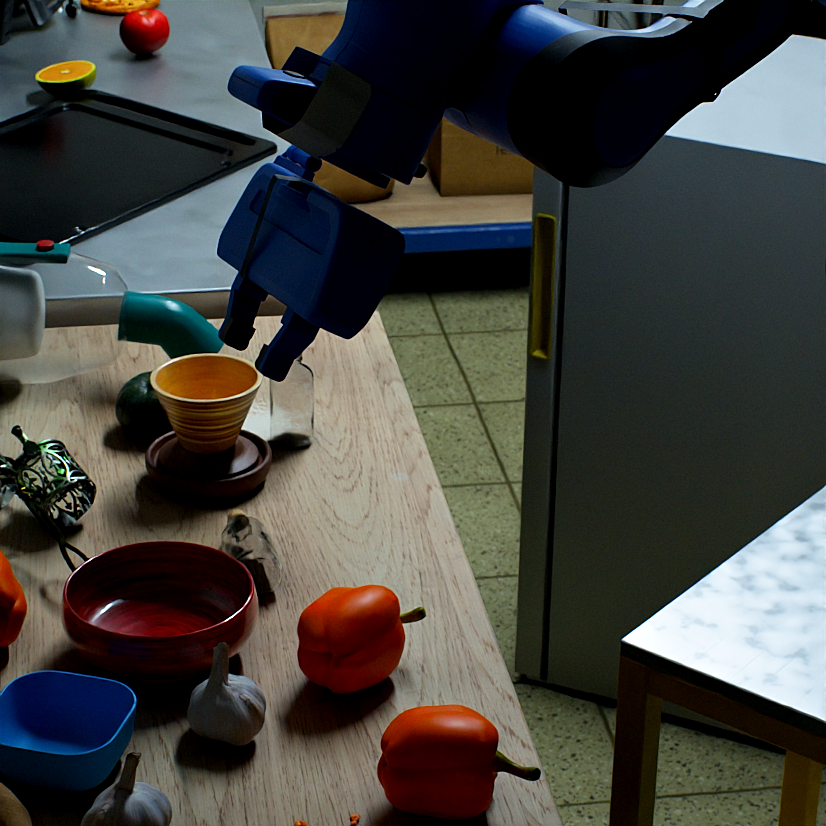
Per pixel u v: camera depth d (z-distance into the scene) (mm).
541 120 1486
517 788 1669
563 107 1480
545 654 3388
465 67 1533
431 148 4759
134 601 1855
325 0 4801
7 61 3045
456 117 1577
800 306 2972
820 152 2910
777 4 1584
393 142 1499
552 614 3335
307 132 1485
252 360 2294
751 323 3013
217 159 2714
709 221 2982
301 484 2069
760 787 3185
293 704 1760
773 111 3045
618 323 3101
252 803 1648
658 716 2165
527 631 3366
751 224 2958
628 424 3155
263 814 1637
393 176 1509
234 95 1510
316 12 4490
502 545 3765
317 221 1494
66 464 1972
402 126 1498
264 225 1564
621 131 1492
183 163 2699
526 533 3300
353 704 1761
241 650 1826
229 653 1765
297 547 1970
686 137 2952
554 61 1485
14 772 1639
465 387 4277
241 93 1491
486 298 4635
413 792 1603
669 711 3310
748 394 3055
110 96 2874
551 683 3390
